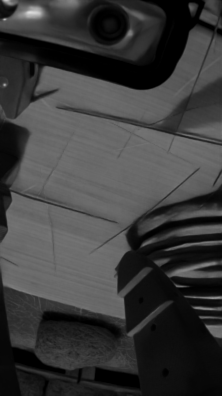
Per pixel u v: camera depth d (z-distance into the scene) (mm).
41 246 130
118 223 121
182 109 95
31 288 147
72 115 97
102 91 92
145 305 63
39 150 105
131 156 105
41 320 1626
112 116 97
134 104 94
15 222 123
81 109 96
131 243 127
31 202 117
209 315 116
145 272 68
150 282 66
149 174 108
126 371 1954
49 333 1442
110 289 144
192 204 115
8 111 80
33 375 1736
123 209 117
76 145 103
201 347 51
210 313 117
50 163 107
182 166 106
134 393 1875
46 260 135
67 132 101
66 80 91
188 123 97
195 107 94
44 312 1578
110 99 94
